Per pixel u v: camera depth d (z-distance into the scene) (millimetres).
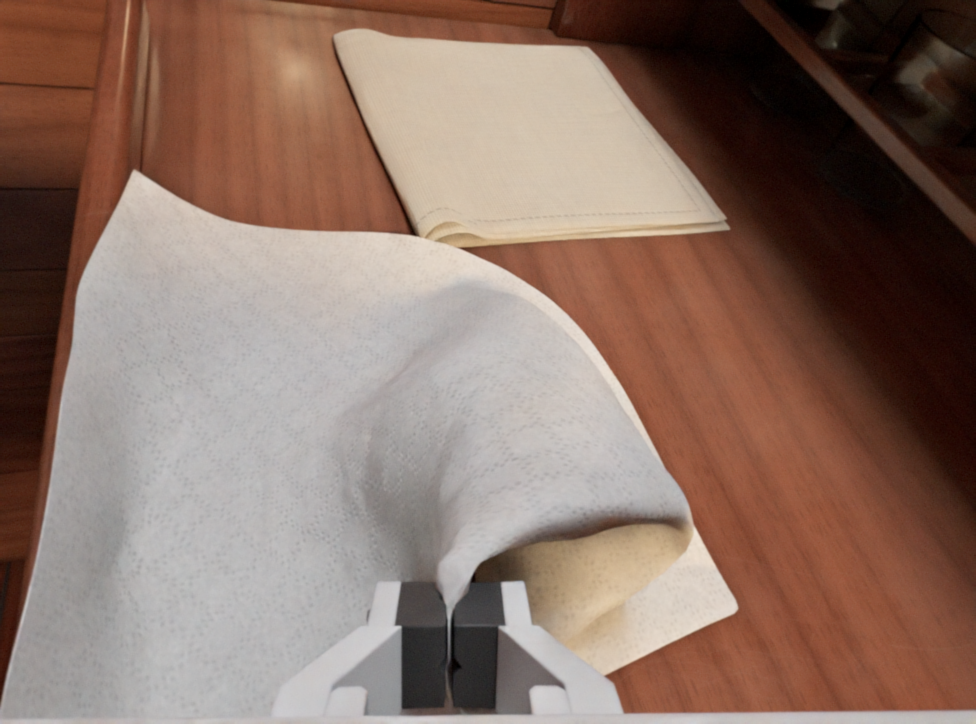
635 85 461
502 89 408
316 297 274
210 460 220
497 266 309
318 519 208
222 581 196
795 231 392
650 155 397
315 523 207
